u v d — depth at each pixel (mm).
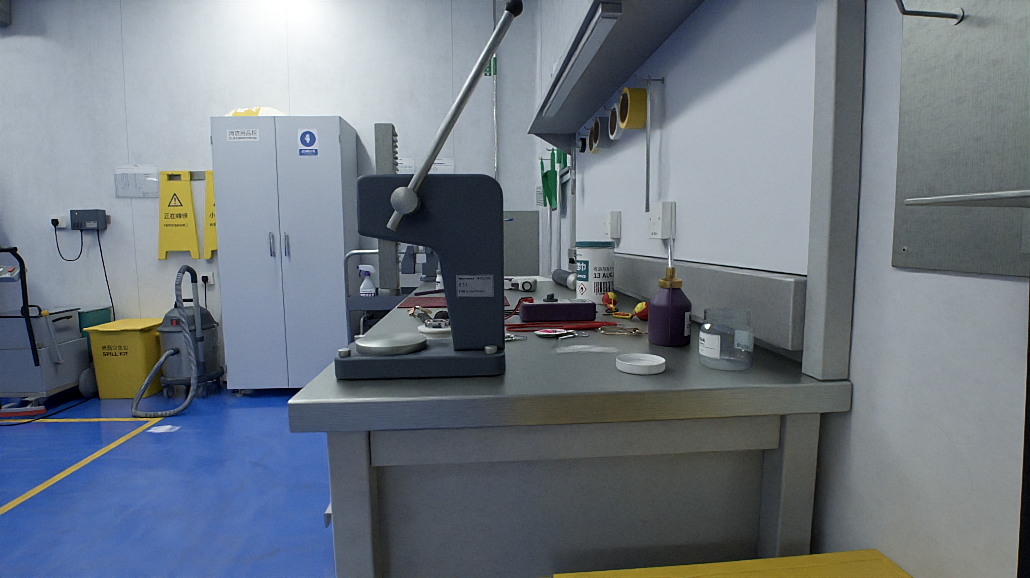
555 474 697
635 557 719
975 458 471
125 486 2088
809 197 686
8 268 2836
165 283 3601
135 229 3546
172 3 3407
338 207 3203
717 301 883
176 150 3512
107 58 3411
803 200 700
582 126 2154
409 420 596
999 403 447
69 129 3440
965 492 481
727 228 920
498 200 681
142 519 1839
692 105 1056
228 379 3263
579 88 1600
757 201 818
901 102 545
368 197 668
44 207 3481
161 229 3506
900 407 562
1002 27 429
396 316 1204
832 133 610
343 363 664
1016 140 422
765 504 709
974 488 471
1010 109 426
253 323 3238
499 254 689
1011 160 427
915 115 528
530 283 1705
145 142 3490
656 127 1272
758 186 814
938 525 511
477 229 683
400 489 683
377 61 3553
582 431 650
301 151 3150
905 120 541
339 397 596
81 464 2283
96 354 3206
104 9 3375
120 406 3108
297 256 3215
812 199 650
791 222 728
